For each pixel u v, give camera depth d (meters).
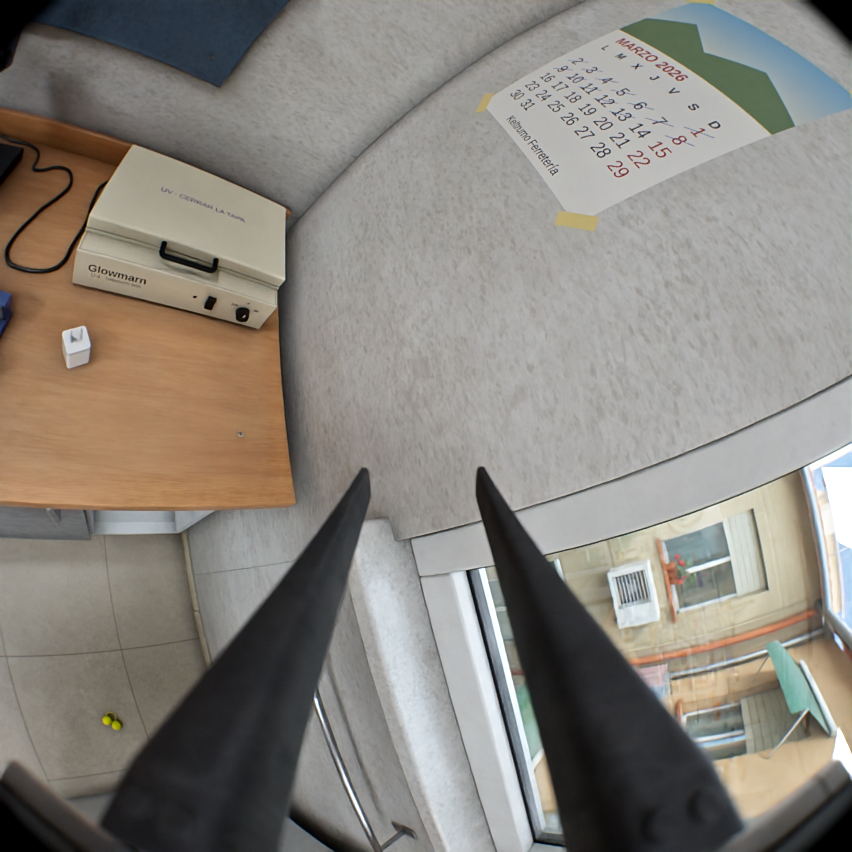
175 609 0.876
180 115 0.346
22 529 0.432
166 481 0.345
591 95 0.278
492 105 0.368
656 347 0.248
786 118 0.139
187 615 0.899
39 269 0.245
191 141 0.402
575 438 0.286
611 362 0.271
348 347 0.488
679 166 0.225
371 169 0.520
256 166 0.506
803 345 0.167
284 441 0.505
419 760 0.282
